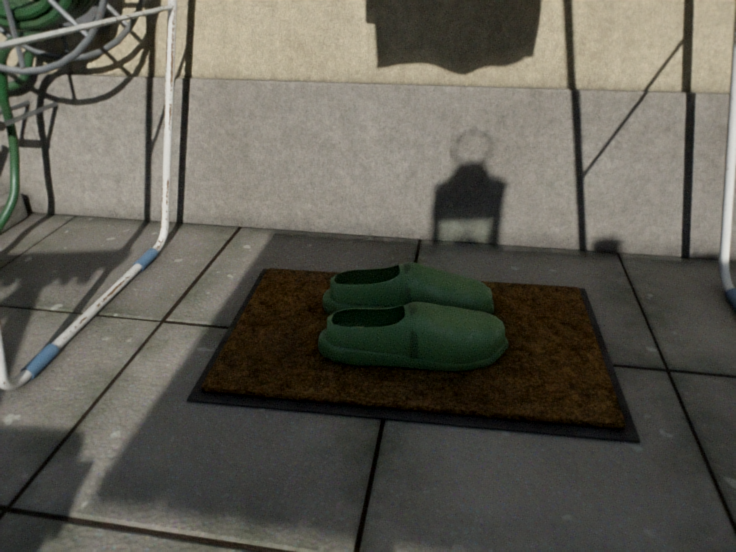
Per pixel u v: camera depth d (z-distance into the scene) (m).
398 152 1.199
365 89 1.152
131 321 1.017
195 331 0.989
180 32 1.174
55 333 0.987
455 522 0.663
